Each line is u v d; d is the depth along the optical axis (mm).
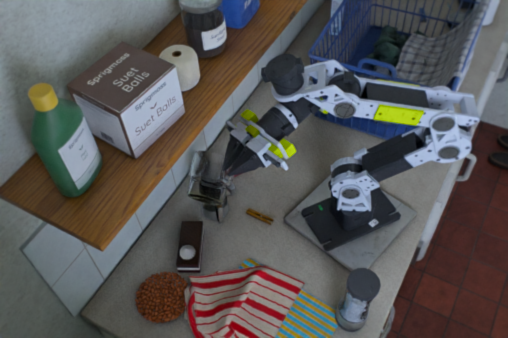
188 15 998
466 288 2134
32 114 861
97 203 820
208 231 1306
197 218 1332
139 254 1277
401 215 1284
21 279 987
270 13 1102
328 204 1305
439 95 995
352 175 1134
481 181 2460
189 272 1236
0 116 805
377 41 1652
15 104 822
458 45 1441
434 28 1671
